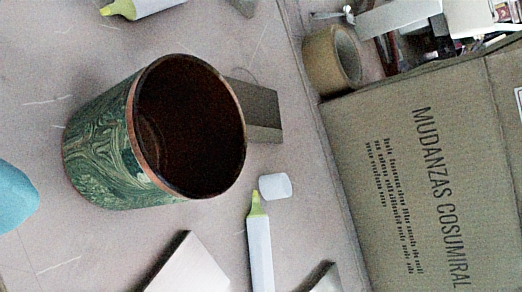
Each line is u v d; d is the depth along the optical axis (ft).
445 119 1.375
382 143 1.549
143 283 0.801
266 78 1.385
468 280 1.482
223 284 0.968
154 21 0.997
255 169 1.226
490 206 1.359
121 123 0.558
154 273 0.820
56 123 0.728
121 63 0.886
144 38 0.958
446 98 1.352
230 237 1.070
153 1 0.938
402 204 1.568
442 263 1.530
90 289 0.714
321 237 1.477
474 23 2.862
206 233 1.000
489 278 1.428
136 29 0.942
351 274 1.627
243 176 1.171
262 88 1.295
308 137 1.549
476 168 1.355
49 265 0.661
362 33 2.329
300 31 1.687
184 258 0.885
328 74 1.601
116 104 0.581
